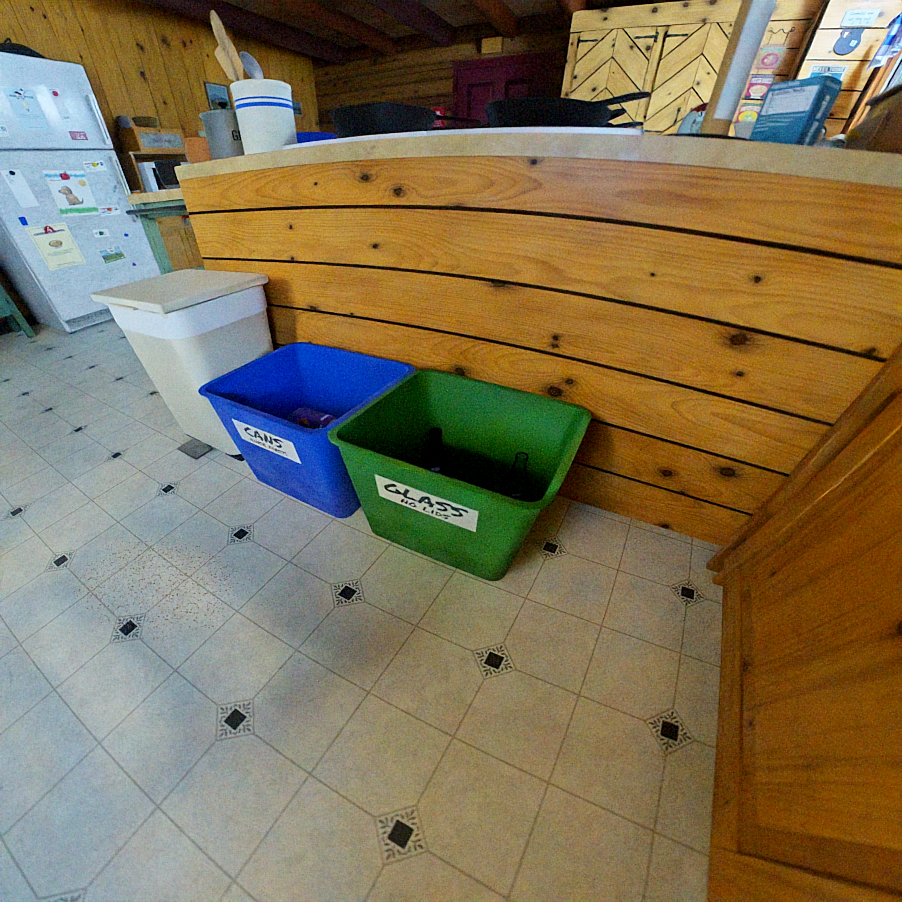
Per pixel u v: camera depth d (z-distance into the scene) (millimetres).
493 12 2131
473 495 599
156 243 1257
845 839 247
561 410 795
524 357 811
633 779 488
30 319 2320
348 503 914
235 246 970
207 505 969
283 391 1060
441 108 3066
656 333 645
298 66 3132
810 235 443
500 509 593
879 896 202
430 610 751
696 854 405
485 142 555
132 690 573
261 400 1000
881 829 226
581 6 1990
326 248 846
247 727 543
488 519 629
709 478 776
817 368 543
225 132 772
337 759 514
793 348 544
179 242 2685
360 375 1004
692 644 671
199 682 598
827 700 337
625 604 755
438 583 806
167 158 2633
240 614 719
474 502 612
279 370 1021
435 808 462
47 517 896
